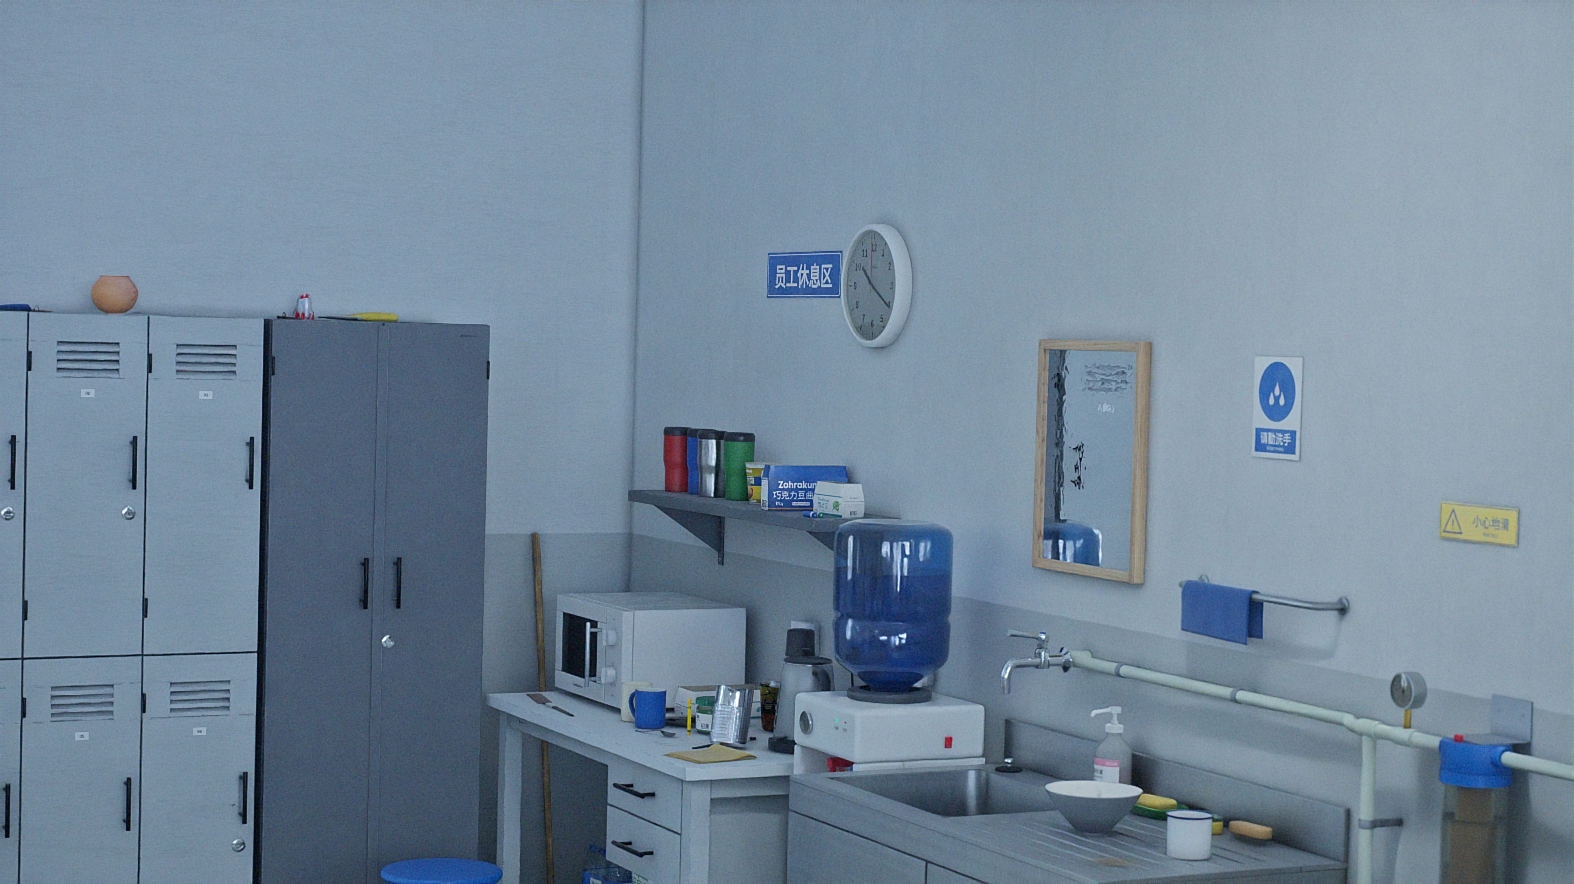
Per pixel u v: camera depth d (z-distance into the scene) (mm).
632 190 7928
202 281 7373
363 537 7141
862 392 6697
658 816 6384
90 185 7225
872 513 6647
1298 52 5148
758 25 7232
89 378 6800
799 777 5786
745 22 7303
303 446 7056
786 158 7078
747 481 6914
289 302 7484
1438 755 4778
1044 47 5955
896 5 6555
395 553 7182
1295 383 5145
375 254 7588
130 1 7249
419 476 7202
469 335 7246
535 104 7780
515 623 7829
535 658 7862
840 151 6809
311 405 7060
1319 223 5088
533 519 7838
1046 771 5903
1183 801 5444
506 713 7284
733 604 7346
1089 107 5793
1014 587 6053
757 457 7220
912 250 6477
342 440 7102
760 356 7208
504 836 7298
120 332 6829
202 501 6944
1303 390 5128
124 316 6832
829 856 5653
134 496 6865
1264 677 5230
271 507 7026
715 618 7116
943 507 6337
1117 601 5685
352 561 7130
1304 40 5132
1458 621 4734
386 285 7607
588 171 7863
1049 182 5933
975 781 5951
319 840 7126
